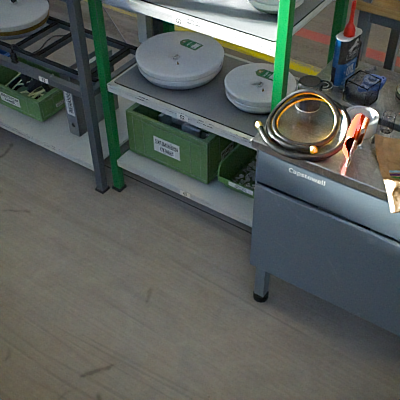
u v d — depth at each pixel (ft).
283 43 6.152
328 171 5.827
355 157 5.938
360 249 6.201
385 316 6.565
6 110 10.022
